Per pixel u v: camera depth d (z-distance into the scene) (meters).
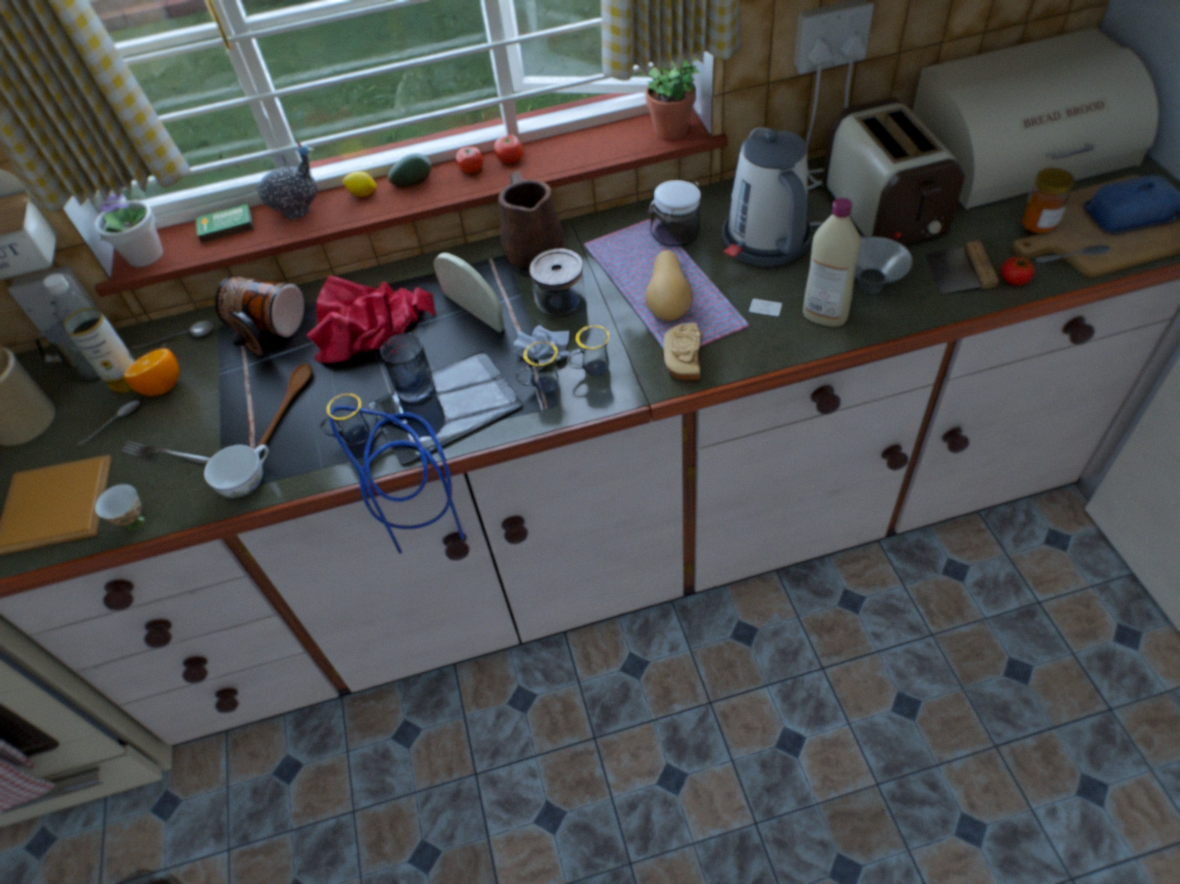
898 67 1.963
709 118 1.952
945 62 1.986
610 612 2.279
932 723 2.153
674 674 2.285
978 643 2.266
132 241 1.796
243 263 1.893
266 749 2.256
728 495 2.012
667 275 1.749
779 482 2.029
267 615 1.882
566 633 2.382
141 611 1.757
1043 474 2.347
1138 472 2.218
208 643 1.902
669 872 2.000
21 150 1.525
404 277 1.950
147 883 2.082
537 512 1.864
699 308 1.806
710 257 1.904
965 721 2.149
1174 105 1.889
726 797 2.089
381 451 1.641
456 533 1.836
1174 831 1.964
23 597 1.632
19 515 1.616
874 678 2.234
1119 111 1.872
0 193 1.644
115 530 1.594
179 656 1.909
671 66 1.898
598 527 1.968
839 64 1.879
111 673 1.889
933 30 1.917
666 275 1.750
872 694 2.209
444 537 1.840
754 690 2.241
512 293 1.887
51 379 1.848
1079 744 2.094
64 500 1.628
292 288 1.832
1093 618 2.281
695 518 2.069
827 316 1.729
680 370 1.673
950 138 1.914
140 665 1.895
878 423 1.956
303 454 1.664
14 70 1.441
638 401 1.674
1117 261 1.764
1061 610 2.301
